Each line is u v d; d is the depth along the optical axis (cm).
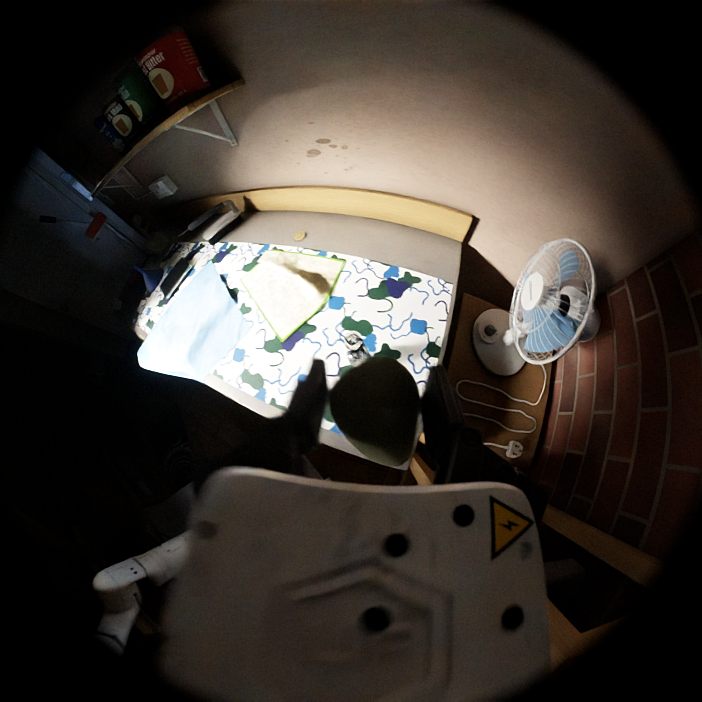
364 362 11.1
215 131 28.0
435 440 8.6
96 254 91.0
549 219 27.9
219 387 45.5
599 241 22.4
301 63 13.3
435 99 16.9
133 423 142.8
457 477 5.9
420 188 38.7
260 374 44.9
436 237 49.0
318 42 9.4
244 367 45.8
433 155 28.9
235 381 45.2
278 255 51.5
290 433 7.7
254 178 46.3
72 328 89.5
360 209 50.0
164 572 19.0
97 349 124.8
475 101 14.3
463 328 56.7
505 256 46.2
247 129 28.7
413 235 49.7
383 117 23.6
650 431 12.3
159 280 58.4
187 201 58.4
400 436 10.3
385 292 46.3
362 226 52.0
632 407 18.5
